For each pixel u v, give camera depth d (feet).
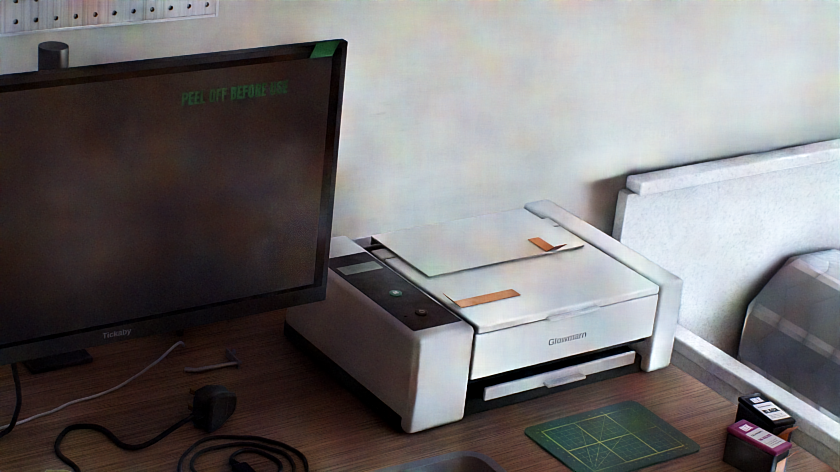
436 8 7.925
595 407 7.234
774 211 9.629
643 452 6.912
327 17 7.604
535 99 8.485
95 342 6.310
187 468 6.493
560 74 8.515
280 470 6.516
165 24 7.160
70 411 6.785
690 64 9.005
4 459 6.424
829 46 9.571
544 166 8.694
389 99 7.973
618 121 8.867
